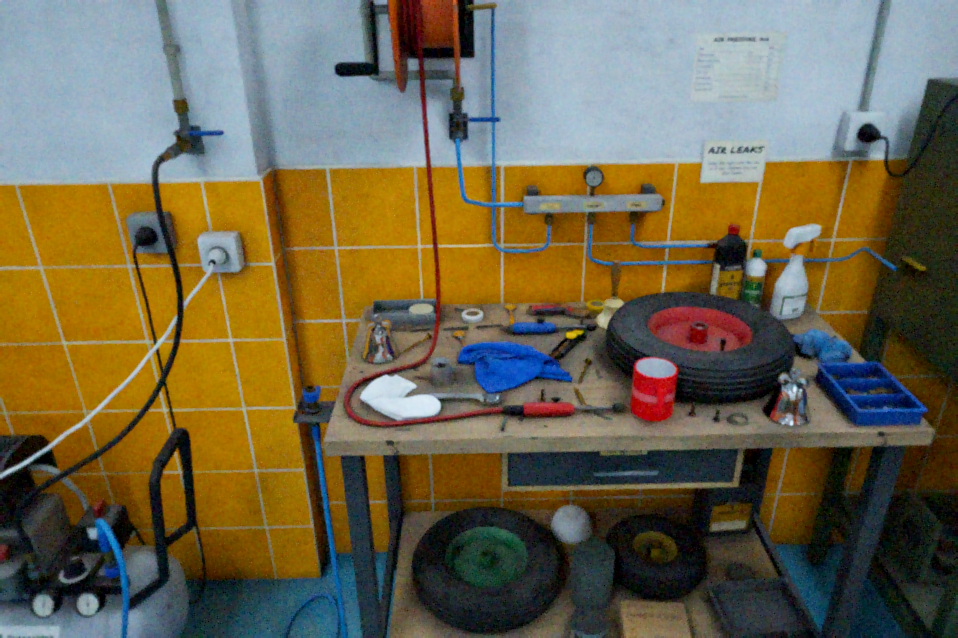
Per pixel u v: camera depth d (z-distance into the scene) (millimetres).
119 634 1552
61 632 1544
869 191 1728
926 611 1686
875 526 1448
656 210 1667
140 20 1455
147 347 1779
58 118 1538
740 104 1641
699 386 1359
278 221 1735
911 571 1776
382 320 1710
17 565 1484
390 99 1626
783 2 1547
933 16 1563
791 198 1734
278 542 2066
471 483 2106
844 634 1586
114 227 1640
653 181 1711
